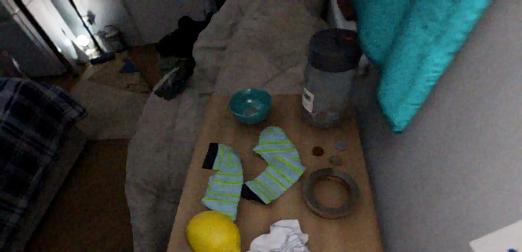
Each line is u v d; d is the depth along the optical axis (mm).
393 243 391
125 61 2399
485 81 215
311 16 779
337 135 519
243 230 421
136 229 1163
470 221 230
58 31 2297
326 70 416
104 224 1445
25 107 1322
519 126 183
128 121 1921
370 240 393
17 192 1287
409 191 344
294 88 697
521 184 181
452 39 102
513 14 186
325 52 397
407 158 350
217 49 1084
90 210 1507
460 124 245
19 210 1298
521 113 182
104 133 1870
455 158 252
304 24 782
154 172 1104
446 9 100
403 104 138
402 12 148
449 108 262
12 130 1261
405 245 352
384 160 431
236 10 1009
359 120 578
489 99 211
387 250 413
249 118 513
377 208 461
